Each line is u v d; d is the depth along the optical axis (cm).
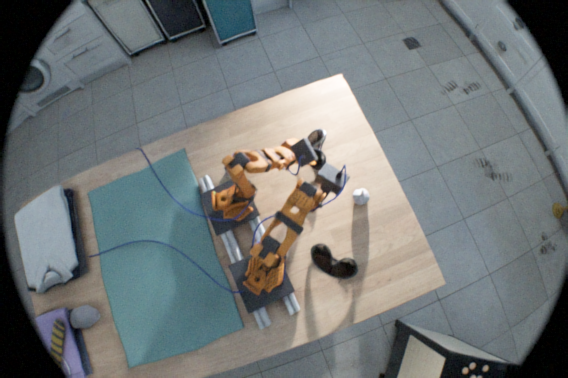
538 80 151.1
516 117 179.5
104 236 80.2
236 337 70.6
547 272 148.0
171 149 87.5
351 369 143.3
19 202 186.2
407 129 181.4
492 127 178.3
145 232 79.9
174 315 72.7
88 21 158.5
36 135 203.1
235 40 212.8
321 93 89.8
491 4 159.0
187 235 78.8
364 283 72.5
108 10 164.3
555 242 152.7
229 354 69.4
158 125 194.7
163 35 209.4
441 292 151.4
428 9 212.6
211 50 211.5
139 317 72.9
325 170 56.9
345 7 216.6
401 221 76.5
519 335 139.3
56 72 184.6
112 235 80.2
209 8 170.9
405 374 113.6
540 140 173.4
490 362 87.6
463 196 166.3
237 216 72.7
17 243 176.4
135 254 78.1
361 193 74.7
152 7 177.0
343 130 85.5
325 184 56.6
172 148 87.6
